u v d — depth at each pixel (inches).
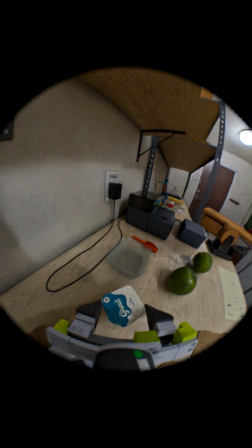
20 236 3.66
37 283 4.08
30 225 4.39
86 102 2.84
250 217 26.15
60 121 2.77
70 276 6.05
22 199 3.33
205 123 9.62
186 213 26.26
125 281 6.79
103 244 10.55
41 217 5.18
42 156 3.40
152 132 10.88
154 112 5.42
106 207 12.91
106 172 9.72
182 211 26.85
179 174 67.02
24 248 4.04
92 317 2.11
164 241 12.46
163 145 18.79
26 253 4.23
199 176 55.97
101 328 2.92
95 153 7.19
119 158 10.53
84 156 6.40
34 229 4.79
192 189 65.31
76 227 9.22
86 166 7.17
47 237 6.14
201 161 18.77
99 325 3.10
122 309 3.45
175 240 12.89
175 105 3.27
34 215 4.55
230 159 29.99
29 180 3.36
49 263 6.34
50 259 6.83
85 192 8.55
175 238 13.36
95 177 8.81
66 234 8.19
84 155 6.34
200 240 10.36
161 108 4.40
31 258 4.72
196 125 12.69
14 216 3.01
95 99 3.03
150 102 3.85
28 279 3.85
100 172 9.07
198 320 2.70
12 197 2.58
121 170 12.17
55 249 7.27
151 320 2.47
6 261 2.34
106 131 6.52
